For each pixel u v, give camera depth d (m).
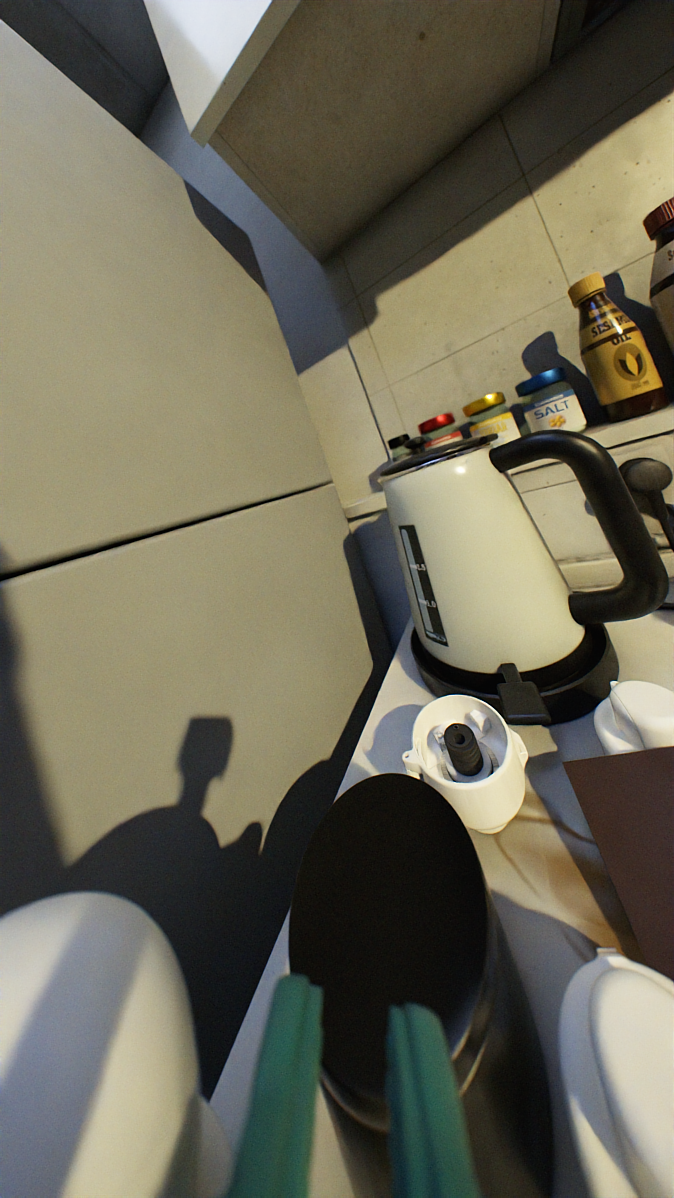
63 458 0.182
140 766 0.167
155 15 0.319
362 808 0.137
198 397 0.289
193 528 0.241
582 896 0.126
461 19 0.319
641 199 0.366
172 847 0.167
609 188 0.379
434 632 0.253
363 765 0.217
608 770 0.145
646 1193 0.065
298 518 0.362
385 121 0.388
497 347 0.461
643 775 0.137
